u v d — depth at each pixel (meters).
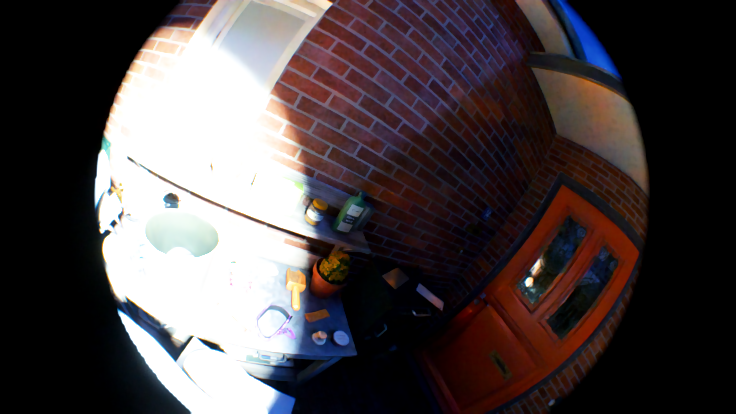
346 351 0.725
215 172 0.581
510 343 1.157
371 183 1.000
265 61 0.724
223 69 0.660
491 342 1.298
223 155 0.643
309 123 0.772
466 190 1.234
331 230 0.890
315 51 0.633
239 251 0.845
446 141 1.013
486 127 1.048
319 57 0.651
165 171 0.466
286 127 0.749
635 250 0.437
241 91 0.753
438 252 1.458
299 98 0.712
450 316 1.697
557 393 0.443
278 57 0.736
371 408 1.065
